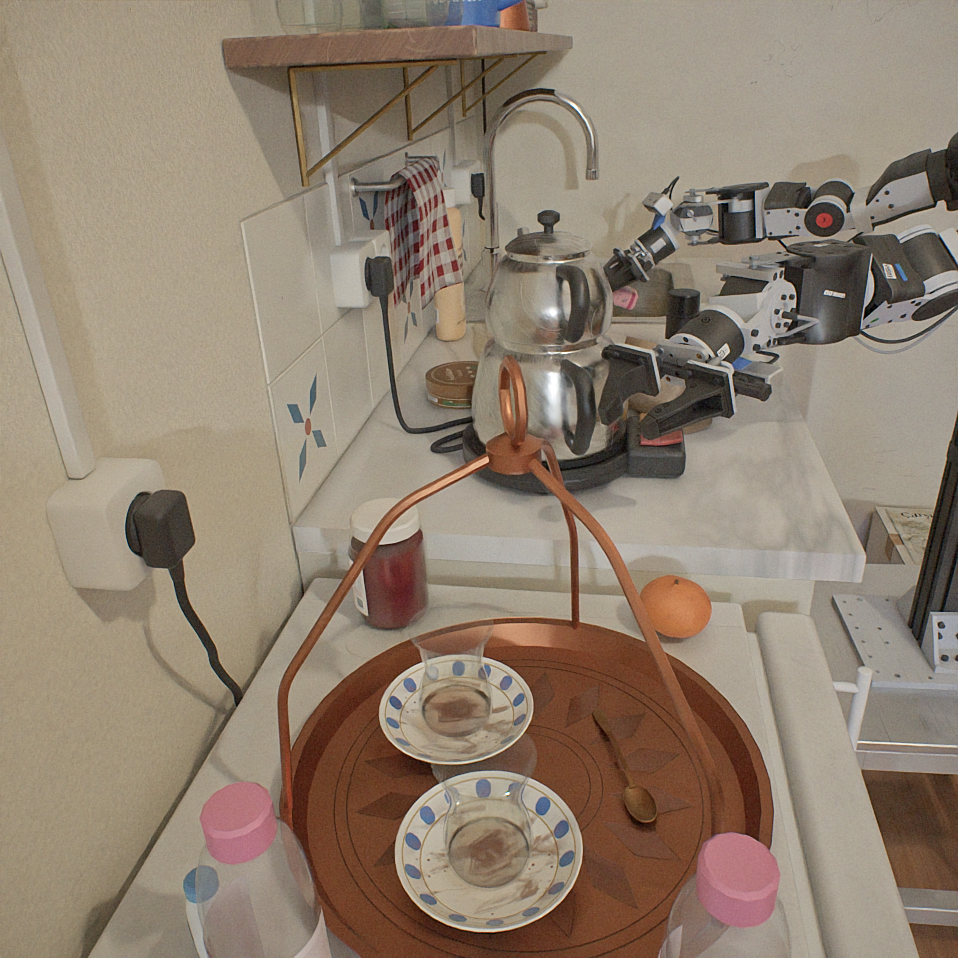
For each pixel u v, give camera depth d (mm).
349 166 1011
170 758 646
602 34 1709
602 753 618
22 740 482
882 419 1975
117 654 572
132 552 517
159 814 633
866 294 817
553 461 565
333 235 951
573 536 666
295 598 890
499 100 1798
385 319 996
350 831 566
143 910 523
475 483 932
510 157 1847
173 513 515
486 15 820
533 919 477
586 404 794
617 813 569
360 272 945
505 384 478
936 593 1230
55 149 491
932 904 1268
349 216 1004
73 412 499
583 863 536
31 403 479
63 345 505
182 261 637
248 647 778
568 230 1898
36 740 494
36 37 472
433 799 562
